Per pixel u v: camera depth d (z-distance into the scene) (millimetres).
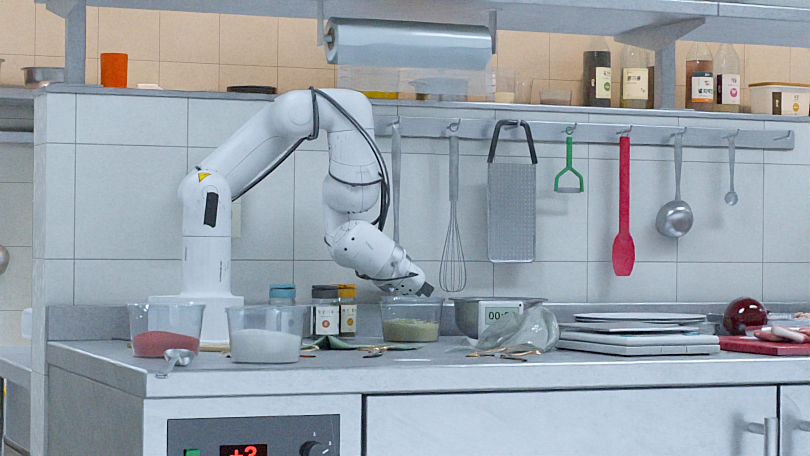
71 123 3123
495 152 3427
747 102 6642
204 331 2901
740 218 3631
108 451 2668
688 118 3586
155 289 3179
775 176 3662
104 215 3145
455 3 3298
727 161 3620
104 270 3145
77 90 3123
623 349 2827
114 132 3152
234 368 2512
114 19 5755
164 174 3185
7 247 5628
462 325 3224
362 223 2994
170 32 5824
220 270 2933
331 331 3138
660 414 2781
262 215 3253
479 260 3414
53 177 3112
